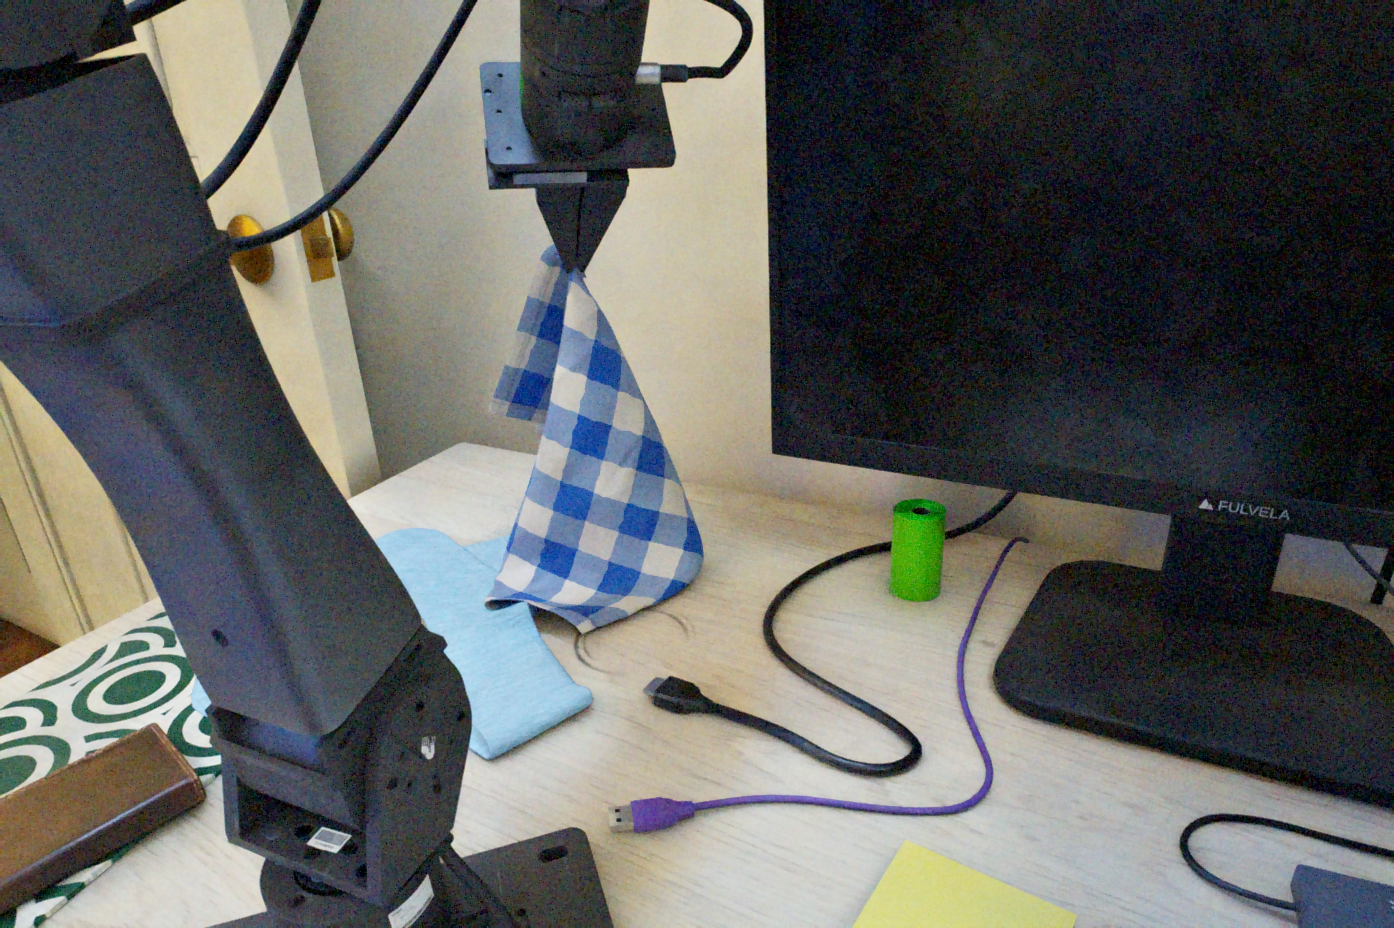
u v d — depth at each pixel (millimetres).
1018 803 420
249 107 703
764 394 811
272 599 247
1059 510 718
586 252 547
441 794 318
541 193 486
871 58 450
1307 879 353
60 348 200
